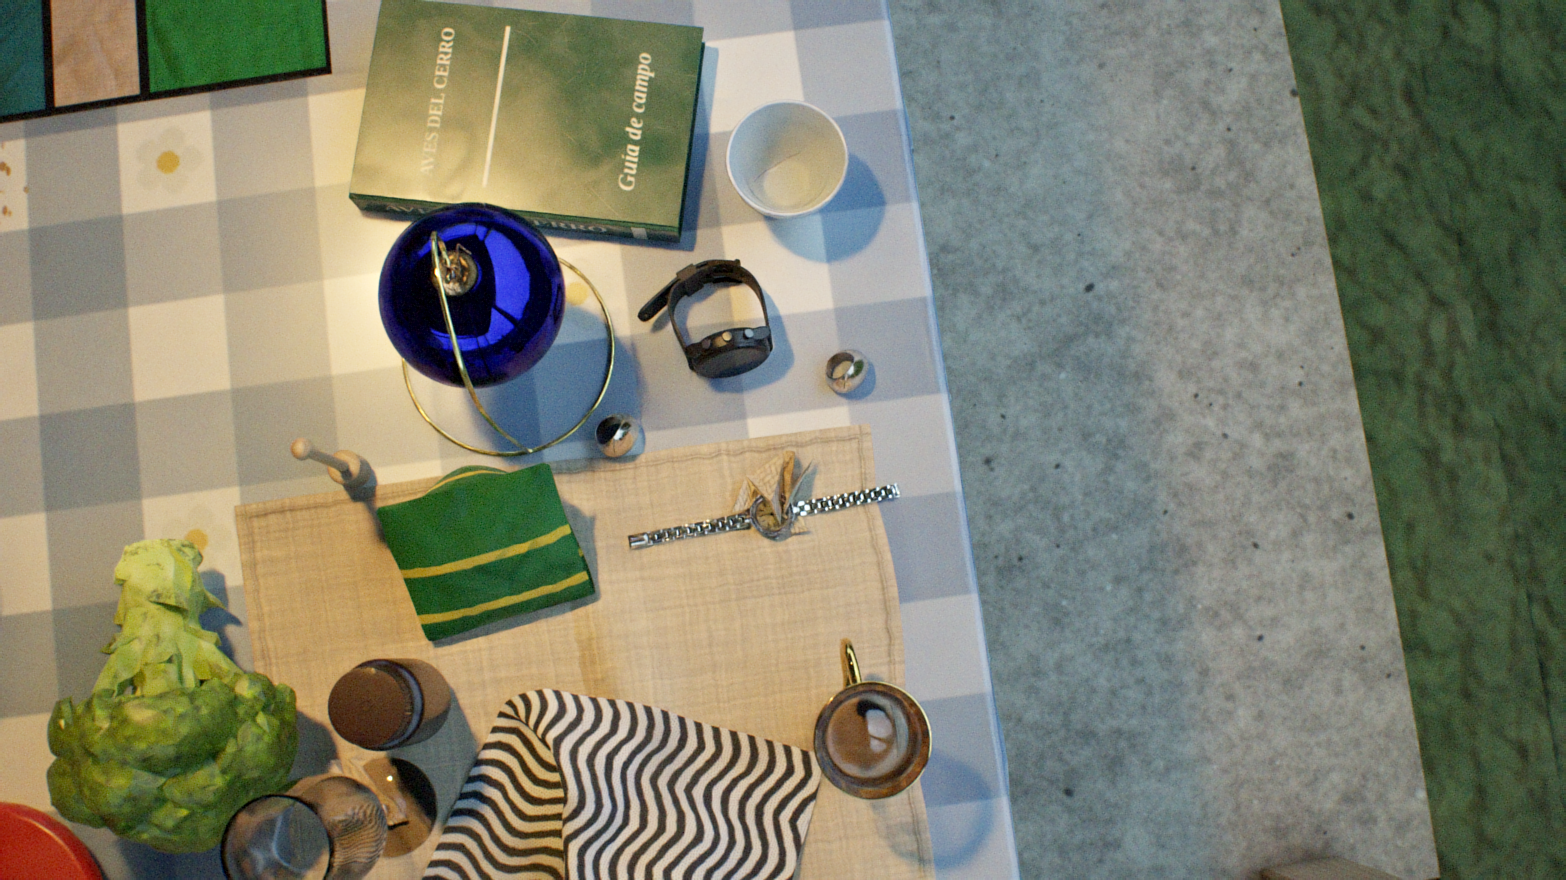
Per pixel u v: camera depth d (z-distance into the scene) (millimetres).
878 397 939
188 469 932
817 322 945
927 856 900
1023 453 1691
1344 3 1765
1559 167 1769
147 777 781
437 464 933
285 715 845
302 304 947
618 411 938
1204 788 1640
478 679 914
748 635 918
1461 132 1775
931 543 927
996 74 1752
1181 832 1633
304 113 964
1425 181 1735
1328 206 1731
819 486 930
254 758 807
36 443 934
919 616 920
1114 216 1728
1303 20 1762
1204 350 1707
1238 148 1740
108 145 961
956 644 918
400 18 946
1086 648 1661
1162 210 1730
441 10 946
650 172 932
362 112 937
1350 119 1745
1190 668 1658
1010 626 1664
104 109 964
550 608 919
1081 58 1755
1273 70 1753
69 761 801
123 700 776
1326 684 1656
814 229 954
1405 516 1681
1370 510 1682
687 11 974
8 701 912
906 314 946
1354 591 1670
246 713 810
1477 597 1669
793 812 901
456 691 913
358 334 944
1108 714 1651
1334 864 1579
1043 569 1673
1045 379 1702
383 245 952
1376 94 1750
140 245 952
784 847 895
